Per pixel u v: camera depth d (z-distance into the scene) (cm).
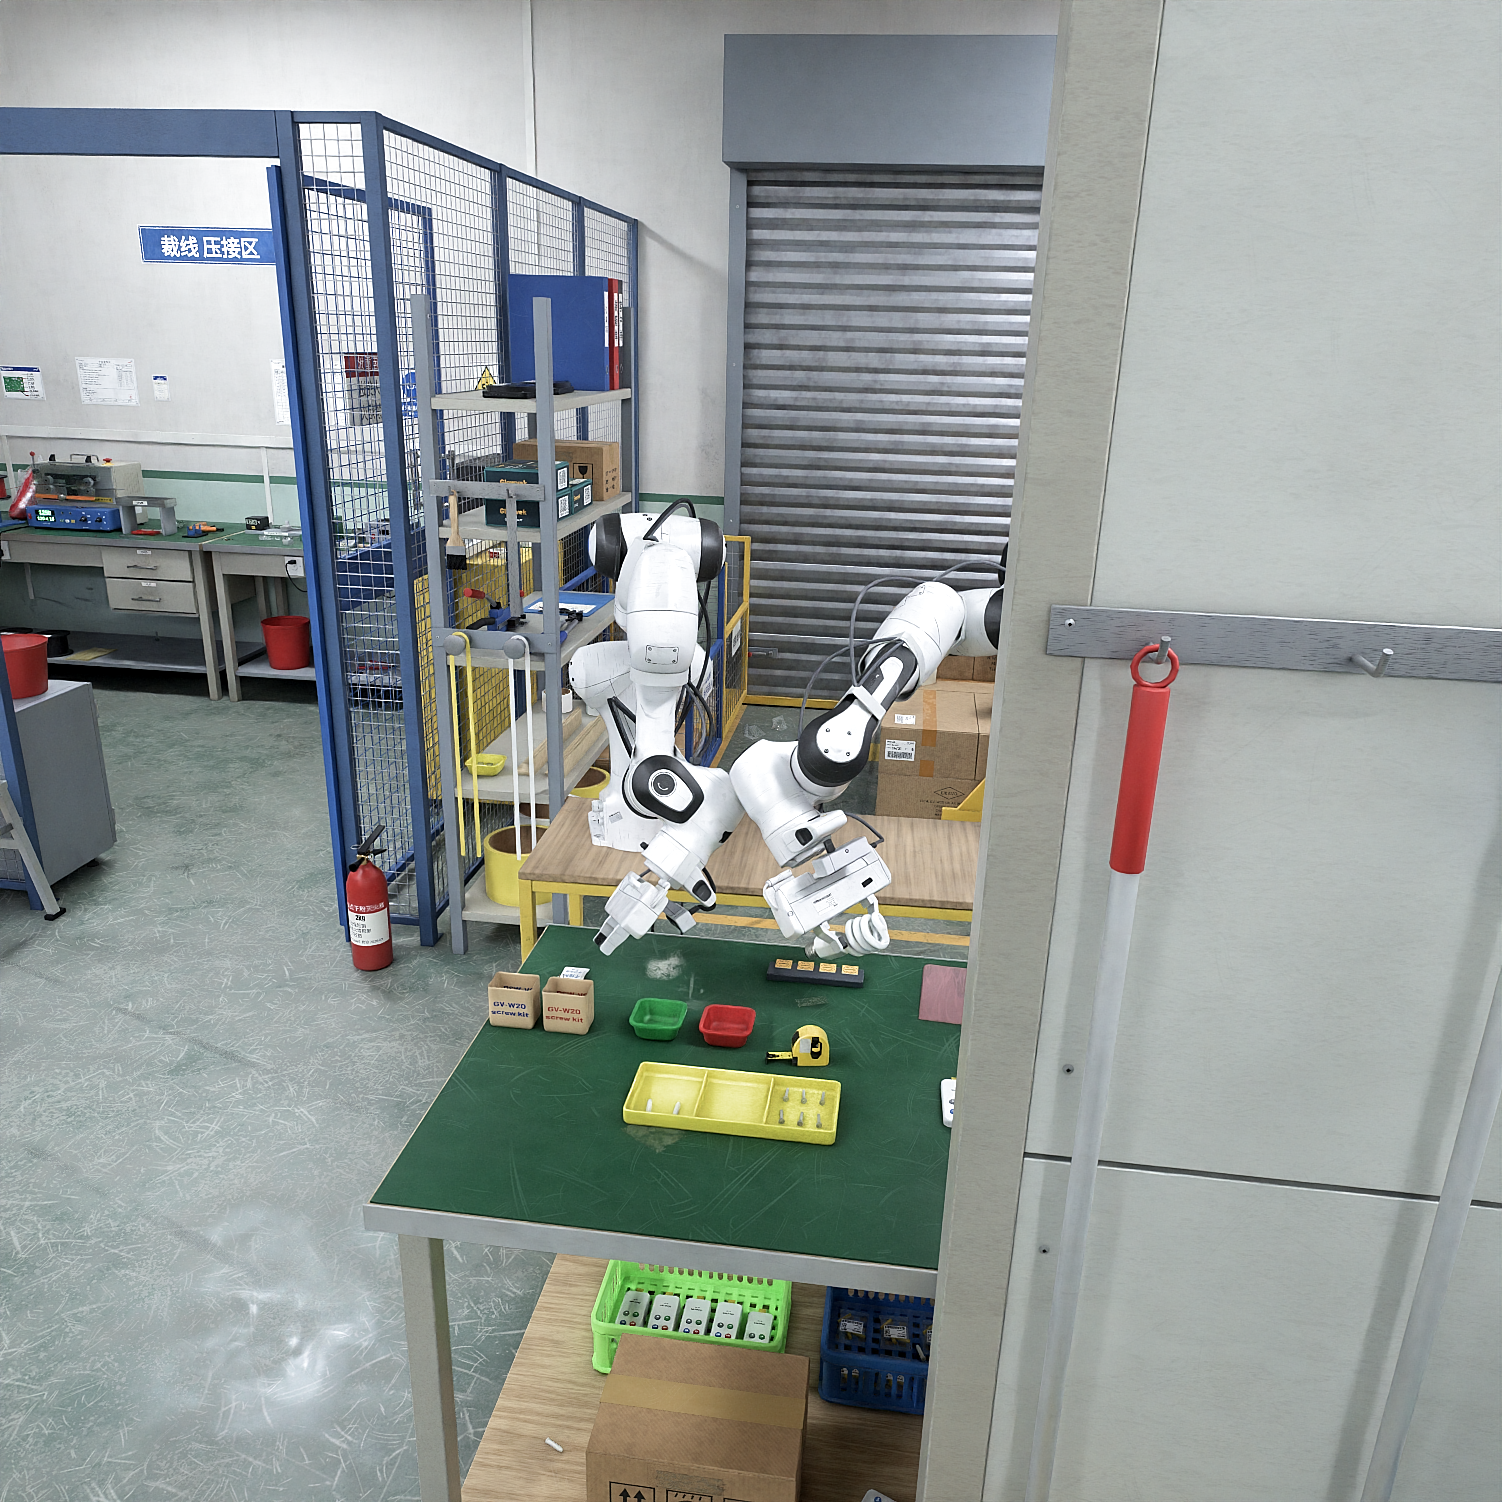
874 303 528.7
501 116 526.5
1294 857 97.9
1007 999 105.1
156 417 591.8
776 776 173.7
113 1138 266.5
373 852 336.3
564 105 521.8
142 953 344.1
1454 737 93.1
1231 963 101.6
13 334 587.6
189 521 602.3
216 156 289.6
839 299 530.1
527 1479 170.7
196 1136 268.0
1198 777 96.8
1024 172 498.5
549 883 214.6
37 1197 248.0
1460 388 85.1
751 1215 136.9
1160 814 98.2
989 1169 111.0
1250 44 80.0
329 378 573.9
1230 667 93.6
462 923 345.6
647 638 178.6
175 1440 195.3
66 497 560.5
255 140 285.6
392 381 300.0
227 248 560.3
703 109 515.1
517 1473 171.6
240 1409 201.2
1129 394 88.1
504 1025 171.9
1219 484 89.3
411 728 330.5
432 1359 147.6
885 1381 181.8
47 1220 241.8
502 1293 227.1
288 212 290.0
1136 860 93.7
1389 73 79.6
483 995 327.9
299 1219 244.2
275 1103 280.1
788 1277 132.2
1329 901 98.7
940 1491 124.6
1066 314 86.5
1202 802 97.4
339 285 559.4
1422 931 98.5
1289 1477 118.5
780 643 580.0
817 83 479.5
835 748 166.9
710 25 504.4
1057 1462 121.8
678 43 508.2
